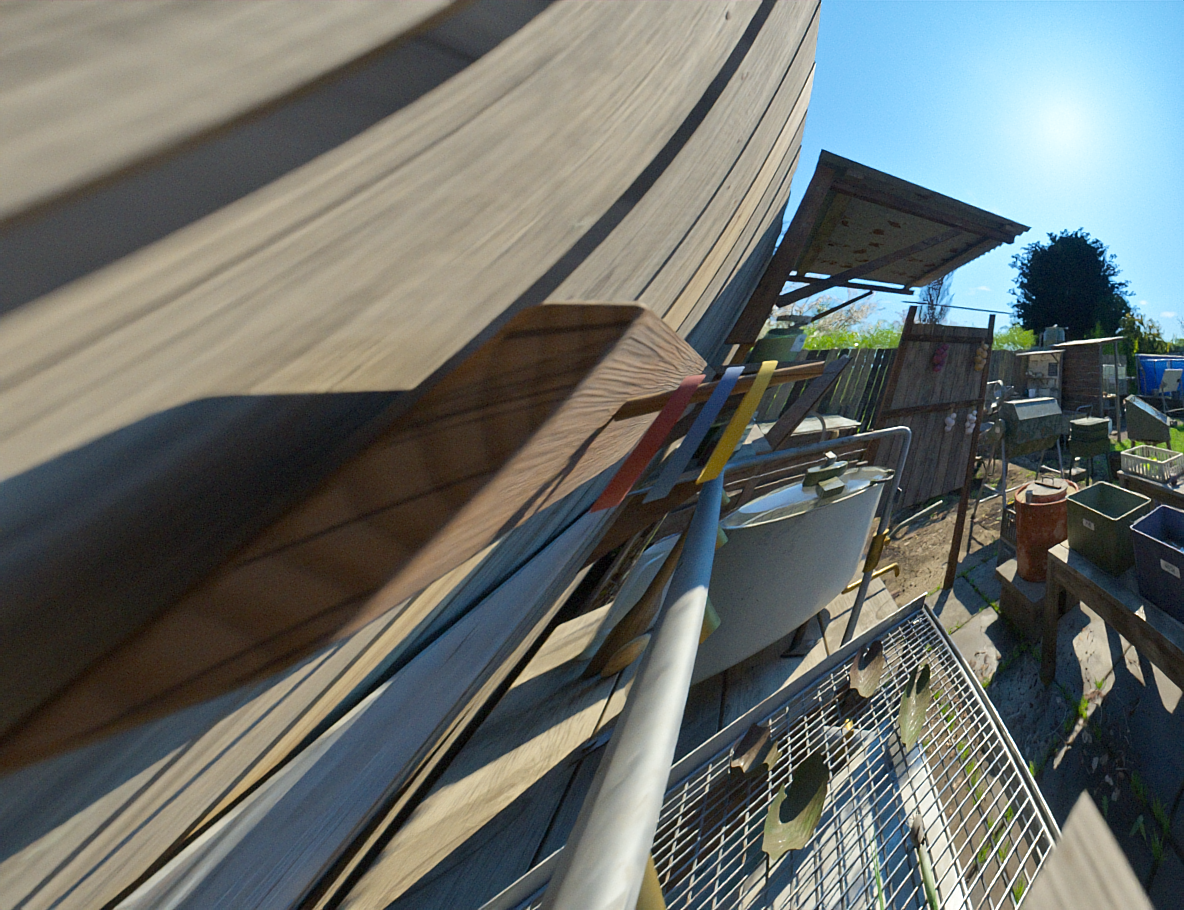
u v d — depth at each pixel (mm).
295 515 107
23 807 145
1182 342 22855
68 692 99
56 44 67
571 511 504
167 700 101
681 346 229
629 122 154
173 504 112
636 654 1062
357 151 92
